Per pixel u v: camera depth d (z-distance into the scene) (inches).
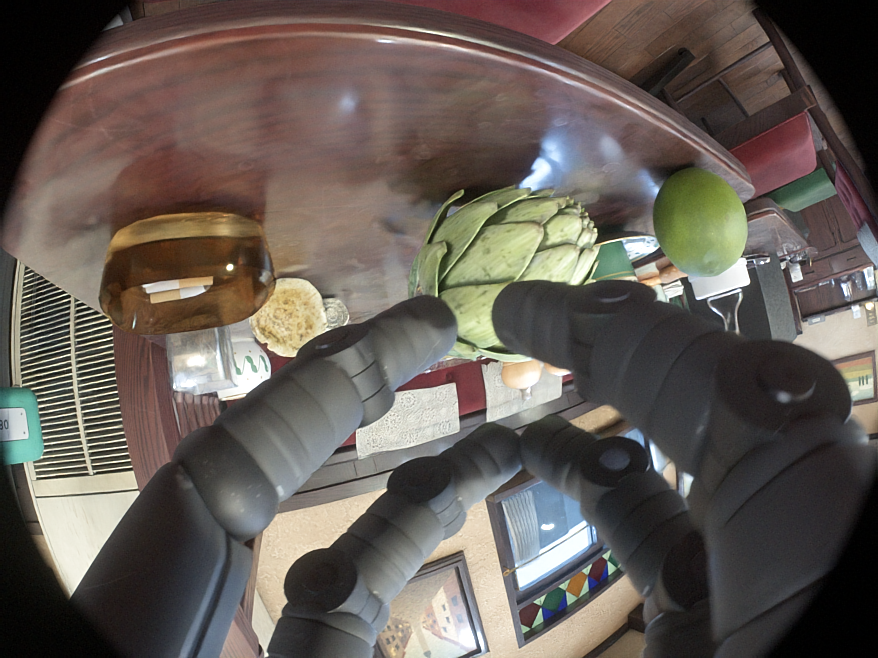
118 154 2.76
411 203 7.34
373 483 43.70
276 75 2.95
